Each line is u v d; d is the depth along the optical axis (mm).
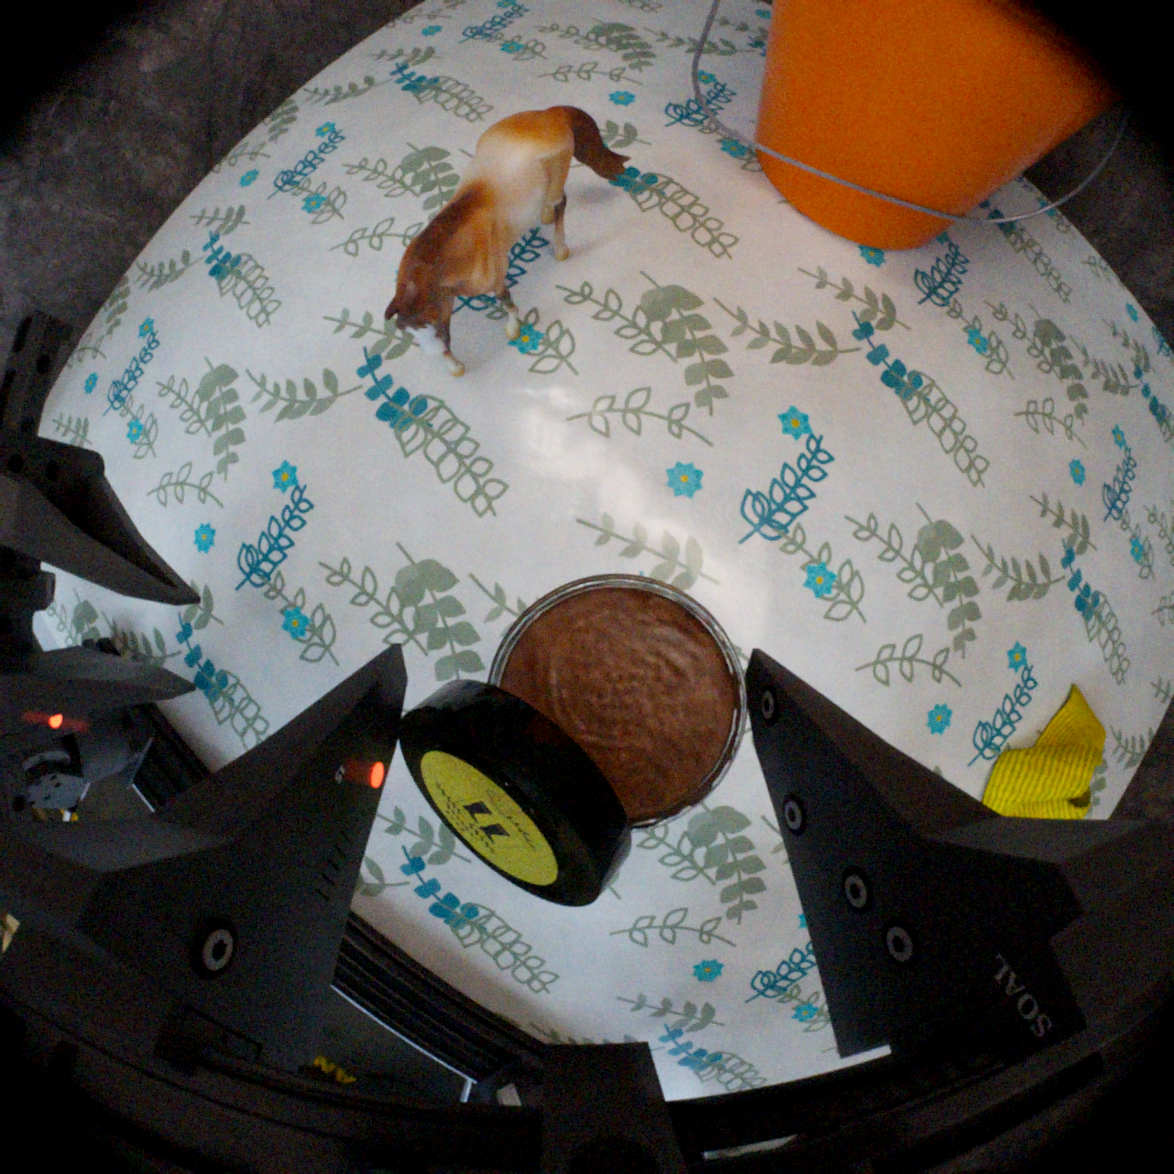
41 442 95
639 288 330
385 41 342
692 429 328
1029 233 315
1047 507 316
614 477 330
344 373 338
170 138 282
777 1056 321
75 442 352
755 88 327
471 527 334
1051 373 315
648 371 330
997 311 318
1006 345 317
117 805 1092
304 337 340
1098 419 312
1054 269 314
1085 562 313
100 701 91
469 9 339
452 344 335
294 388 340
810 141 248
